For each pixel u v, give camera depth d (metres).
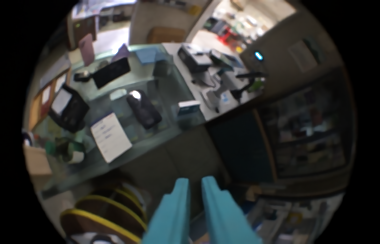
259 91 0.914
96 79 0.235
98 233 0.133
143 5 0.510
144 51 0.392
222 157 1.638
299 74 0.534
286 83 0.711
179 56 0.482
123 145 0.271
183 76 0.461
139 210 0.586
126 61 0.296
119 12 0.986
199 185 1.337
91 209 0.275
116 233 0.183
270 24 1.753
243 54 0.955
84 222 0.121
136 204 0.594
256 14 1.835
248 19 2.209
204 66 0.470
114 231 0.184
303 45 0.307
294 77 0.600
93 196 0.321
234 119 1.122
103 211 0.260
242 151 1.186
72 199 0.447
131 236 0.209
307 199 0.467
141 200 0.803
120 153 0.261
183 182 0.078
